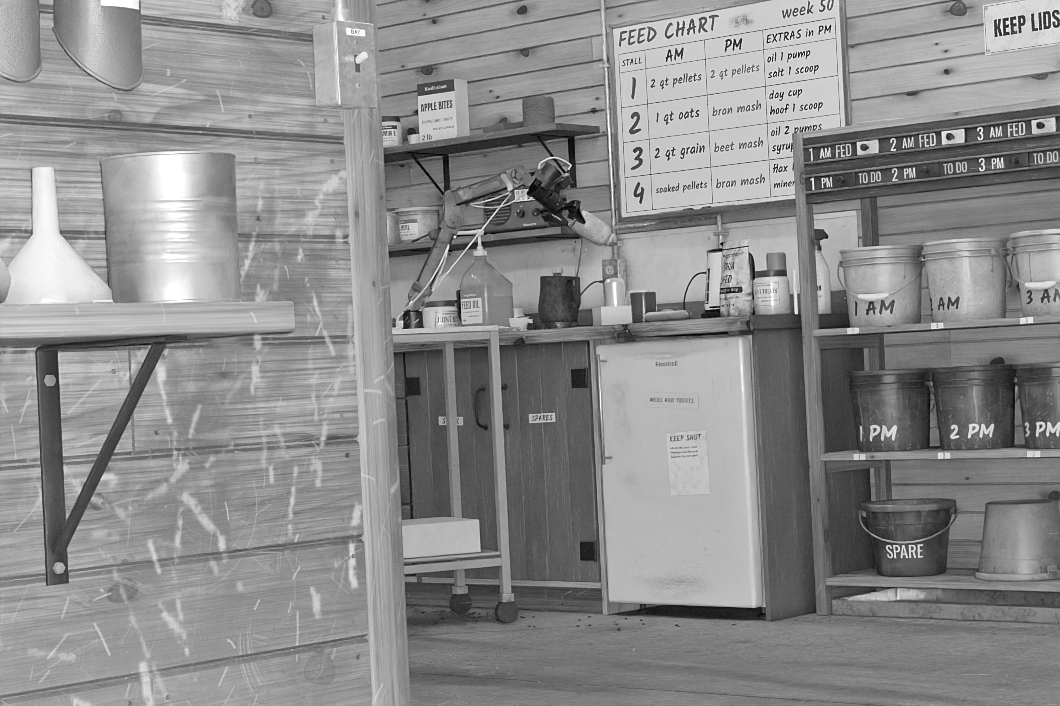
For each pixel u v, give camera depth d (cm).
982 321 625.4
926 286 682.9
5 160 270.6
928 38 680.1
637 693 522.4
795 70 710.9
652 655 590.4
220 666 292.9
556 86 778.3
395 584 326.1
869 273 656.3
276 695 299.8
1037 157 612.7
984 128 623.2
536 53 784.0
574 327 694.8
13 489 269.5
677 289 745.3
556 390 703.4
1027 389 623.9
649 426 679.3
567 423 700.7
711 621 662.2
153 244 258.9
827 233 705.6
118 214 261.1
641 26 751.3
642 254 754.7
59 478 273.8
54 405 273.7
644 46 750.7
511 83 792.0
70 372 276.6
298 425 304.9
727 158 729.3
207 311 257.1
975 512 674.8
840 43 699.5
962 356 675.2
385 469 317.4
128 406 262.7
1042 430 620.9
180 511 288.8
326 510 308.2
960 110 673.5
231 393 296.1
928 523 652.9
